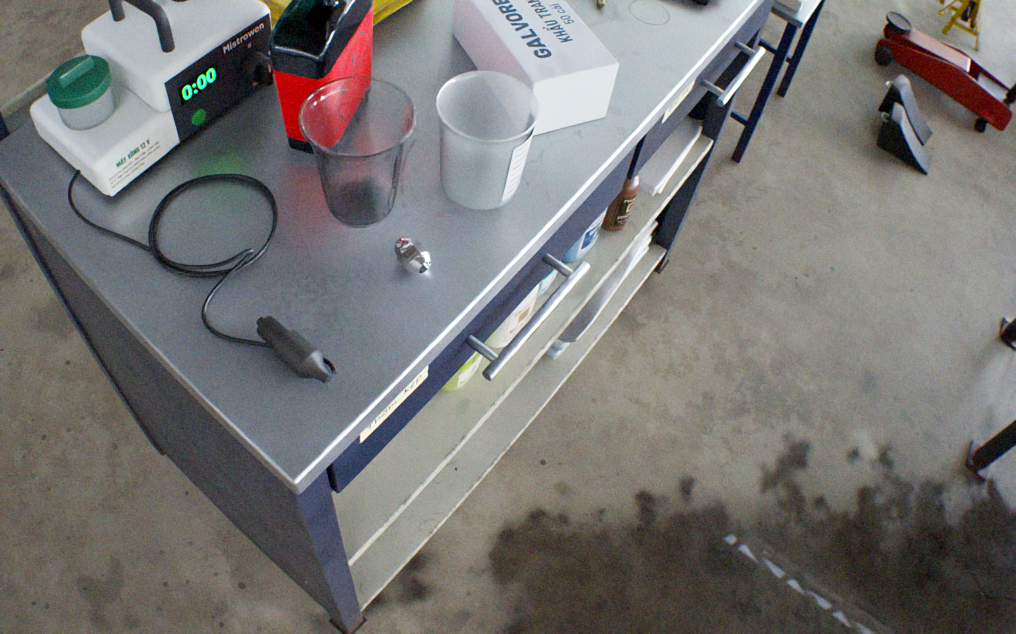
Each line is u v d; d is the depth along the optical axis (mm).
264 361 611
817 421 1507
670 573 1313
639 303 1688
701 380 1571
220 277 658
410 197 720
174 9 734
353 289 656
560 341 1477
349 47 685
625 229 1261
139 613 1231
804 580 1289
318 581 923
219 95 748
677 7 937
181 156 745
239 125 773
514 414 1432
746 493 1410
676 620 1255
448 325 638
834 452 1460
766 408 1529
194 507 1369
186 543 1324
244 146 754
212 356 611
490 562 1331
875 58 2320
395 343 626
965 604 1214
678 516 1385
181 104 709
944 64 2161
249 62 747
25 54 2182
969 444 1454
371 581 1228
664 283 1724
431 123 781
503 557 1337
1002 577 1239
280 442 569
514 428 1414
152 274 657
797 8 1582
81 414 1470
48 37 2234
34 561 1267
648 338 1633
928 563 1284
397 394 622
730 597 1278
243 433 572
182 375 600
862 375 1577
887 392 1548
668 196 1310
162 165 737
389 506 967
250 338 623
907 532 1334
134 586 1262
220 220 697
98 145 677
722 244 1799
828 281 1740
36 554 1276
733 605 1267
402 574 1313
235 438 636
